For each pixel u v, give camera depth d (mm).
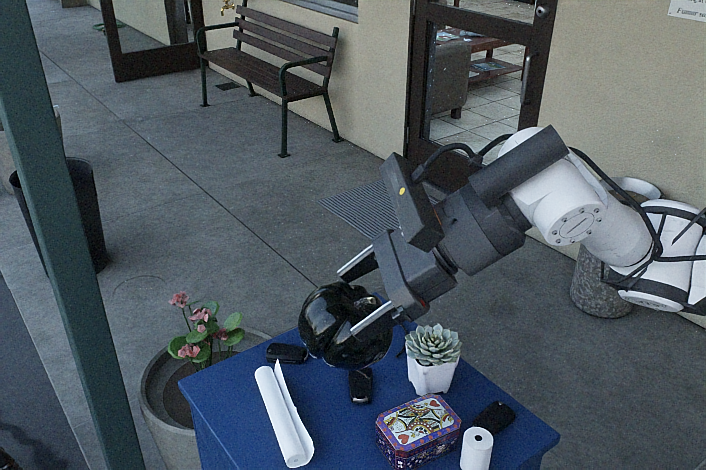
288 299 2890
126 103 5240
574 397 2361
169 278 3035
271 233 3404
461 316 2783
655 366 2507
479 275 3059
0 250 3252
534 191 615
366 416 979
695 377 2454
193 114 5012
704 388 2402
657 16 2469
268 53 5106
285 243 3315
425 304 668
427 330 1002
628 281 781
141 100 5306
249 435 946
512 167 600
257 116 4974
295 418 959
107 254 3220
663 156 2627
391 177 645
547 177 614
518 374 2467
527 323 2741
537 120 3098
